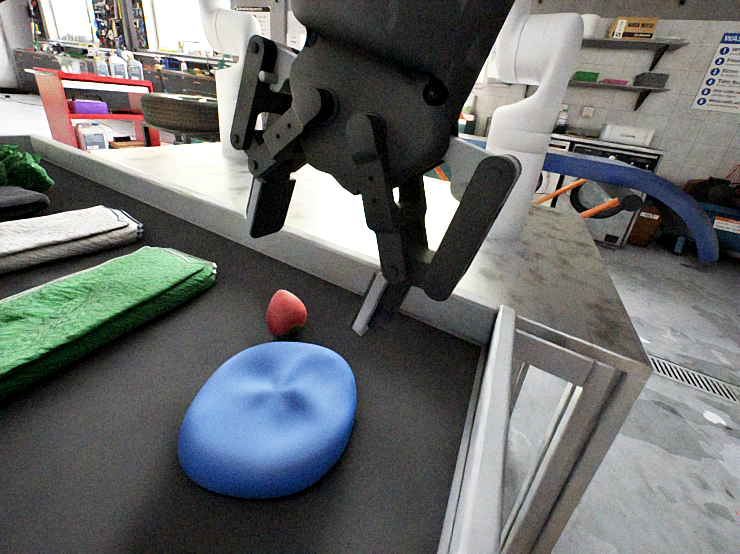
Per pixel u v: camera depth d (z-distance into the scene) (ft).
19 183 0.959
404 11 0.247
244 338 0.564
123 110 9.944
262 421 0.388
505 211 1.438
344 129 0.378
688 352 4.531
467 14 0.264
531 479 1.144
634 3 8.319
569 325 0.905
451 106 0.320
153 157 1.992
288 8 13.031
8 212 0.821
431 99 0.318
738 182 8.193
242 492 0.334
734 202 8.508
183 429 0.370
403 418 0.461
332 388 0.447
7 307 0.487
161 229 0.903
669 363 4.256
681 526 2.466
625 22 7.886
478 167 0.298
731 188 7.589
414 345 0.604
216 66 15.781
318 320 0.634
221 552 0.306
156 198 1.041
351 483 0.375
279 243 0.826
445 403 0.494
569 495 0.995
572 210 8.534
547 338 0.890
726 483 2.831
